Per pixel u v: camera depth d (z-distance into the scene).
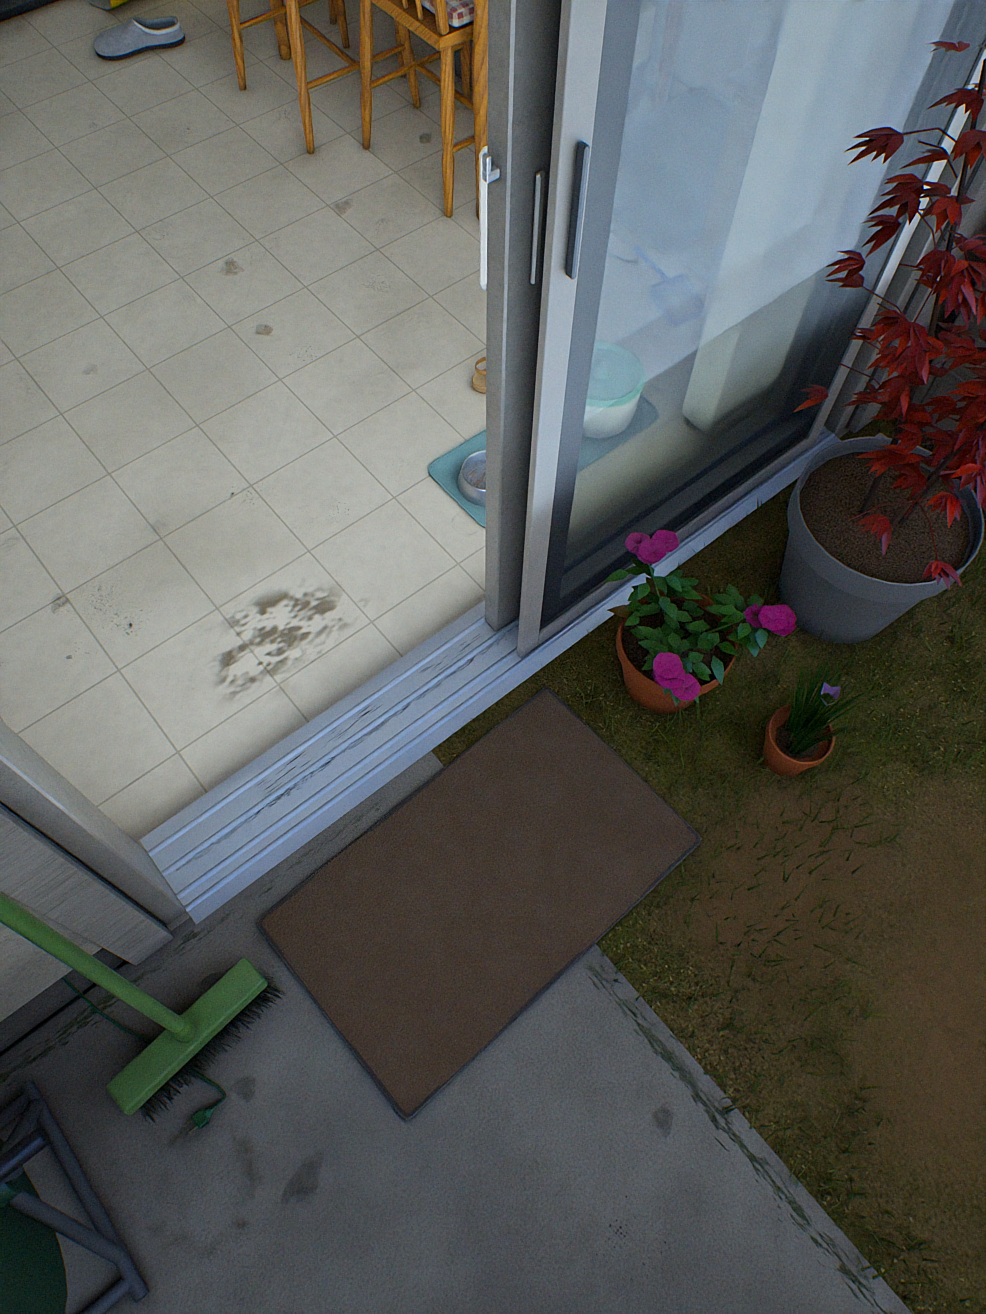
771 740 1.686
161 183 2.571
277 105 2.747
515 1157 1.465
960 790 1.765
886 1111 1.503
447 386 2.231
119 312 2.333
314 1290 1.379
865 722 1.829
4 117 2.701
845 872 1.685
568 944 1.609
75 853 1.250
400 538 2.020
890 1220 1.432
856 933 1.636
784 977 1.599
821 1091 1.516
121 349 2.273
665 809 1.726
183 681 1.850
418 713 1.821
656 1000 1.579
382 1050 1.525
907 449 1.369
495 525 1.594
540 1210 1.431
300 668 1.867
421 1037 1.535
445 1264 1.397
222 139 2.667
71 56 2.849
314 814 1.718
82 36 2.900
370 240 2.473
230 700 1.832
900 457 1.490
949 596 1.970
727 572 1.991
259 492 2.074
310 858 1.685
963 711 1.843
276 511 2.050
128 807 1.726
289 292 2.376
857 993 1.589
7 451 2.119
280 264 2.424
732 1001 1.580
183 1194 1.435
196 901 1.640
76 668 1.860
